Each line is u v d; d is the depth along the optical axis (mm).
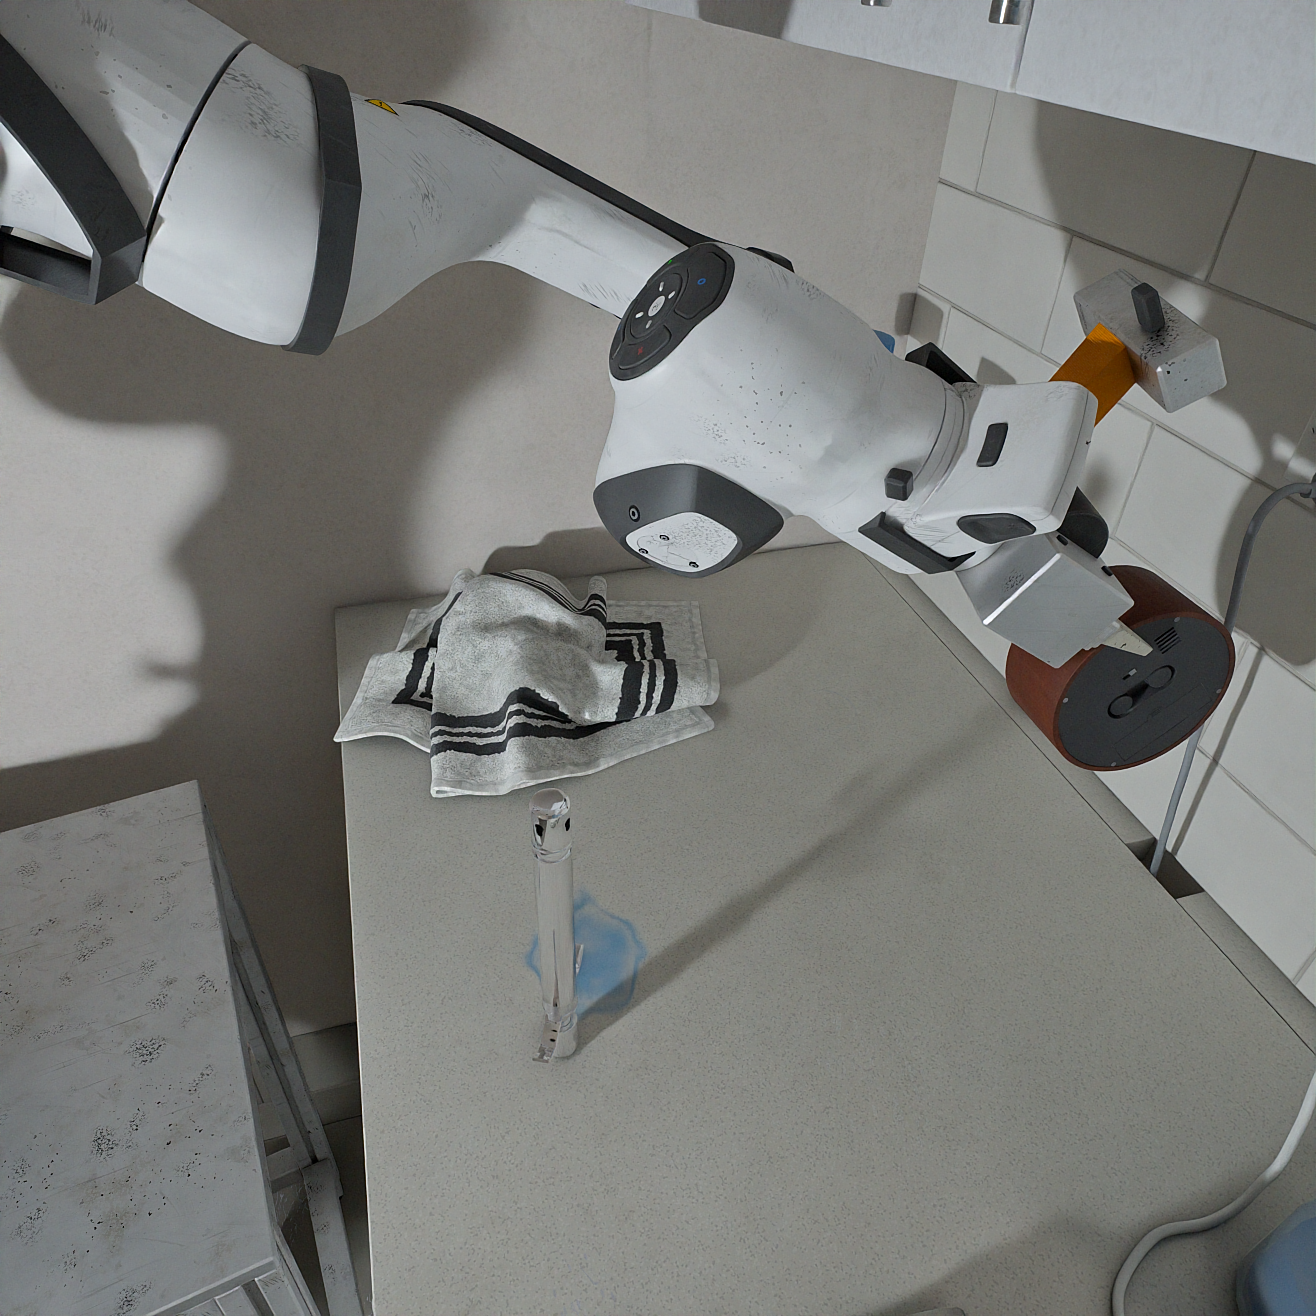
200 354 850
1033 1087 624
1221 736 721
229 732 1093
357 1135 1477
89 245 378
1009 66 358
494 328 913
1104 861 783
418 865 753
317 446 929
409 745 863
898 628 1042
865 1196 565
